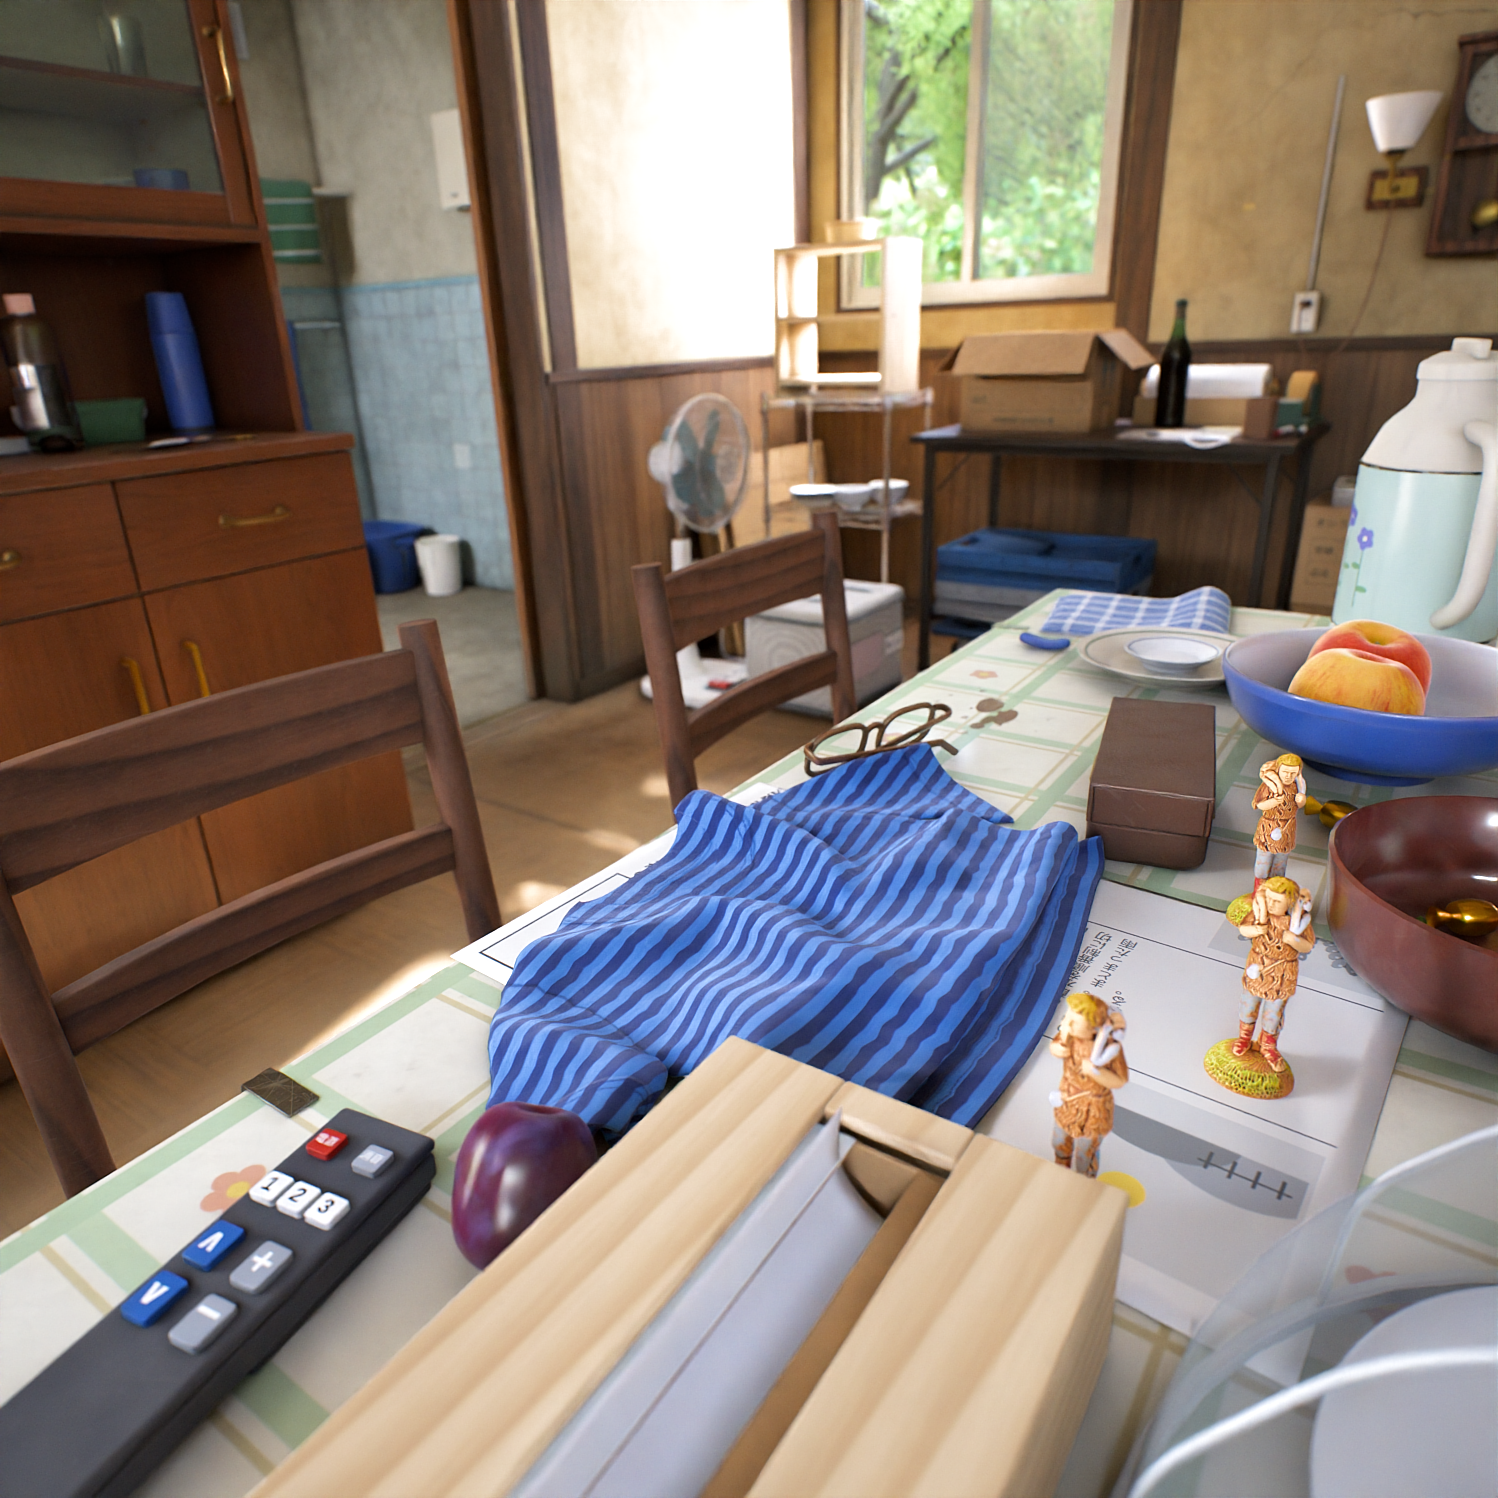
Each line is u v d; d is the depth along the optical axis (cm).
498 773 271.4
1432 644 80.0
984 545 331.8
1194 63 292.8
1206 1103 44.2
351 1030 51.3
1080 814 70.3
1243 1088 44.5
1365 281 286.6
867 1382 26.2
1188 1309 35.1
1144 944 55.5
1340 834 53.5
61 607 153.4
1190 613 109.1
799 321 313.8
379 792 206.6
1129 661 98.0
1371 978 48.6
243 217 177.1
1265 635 82.4
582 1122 38.2
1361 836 55.7
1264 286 300.5
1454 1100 43.9
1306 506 285.3
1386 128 258.2
